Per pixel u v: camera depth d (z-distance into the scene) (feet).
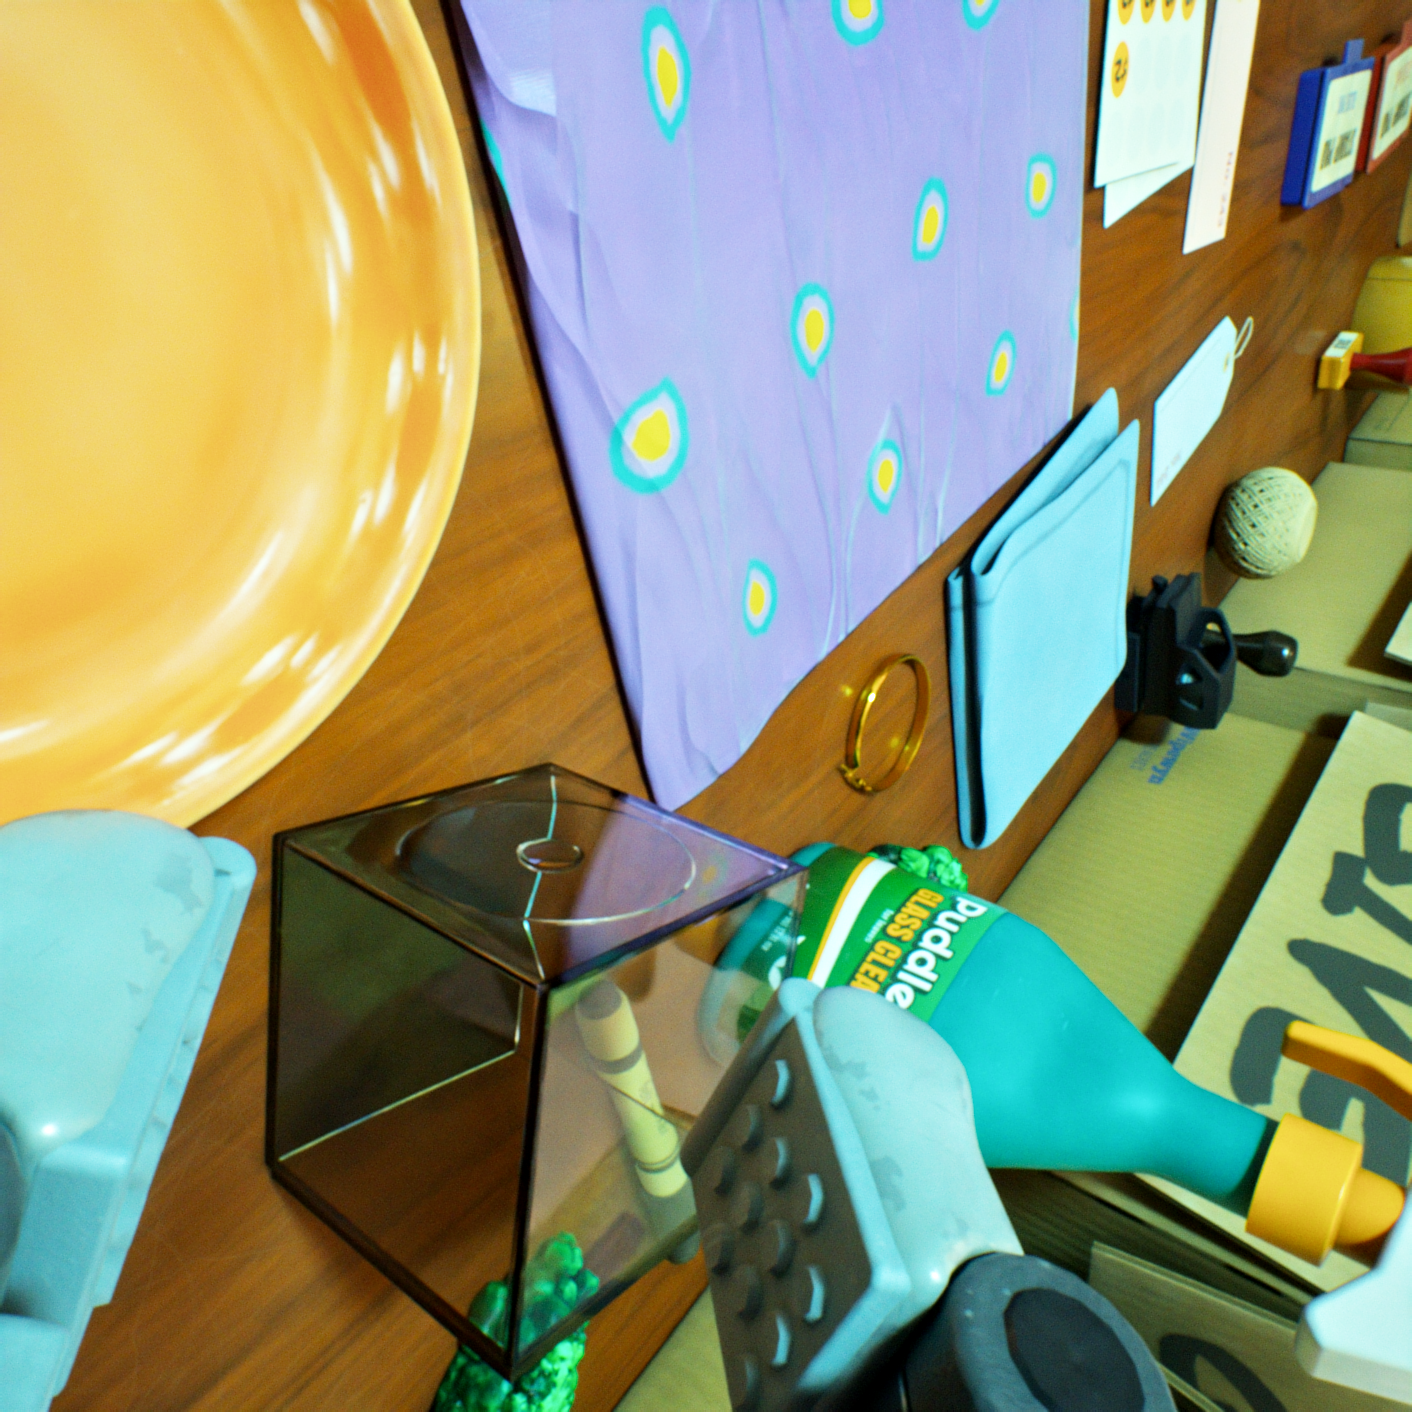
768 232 0.948
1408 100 2.554
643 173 0.792
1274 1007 1.570
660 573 0.926
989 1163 1.063
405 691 0.789
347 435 0.654
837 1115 0.217
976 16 1.115
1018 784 1.674
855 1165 0.207
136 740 0.590
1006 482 1.467
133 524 0.583
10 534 0.536
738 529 1.010
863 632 1.289
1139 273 1.670
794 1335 0.205
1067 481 1.551
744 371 0.970
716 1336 1.348
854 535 1.188
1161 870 1.897
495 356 0.775
